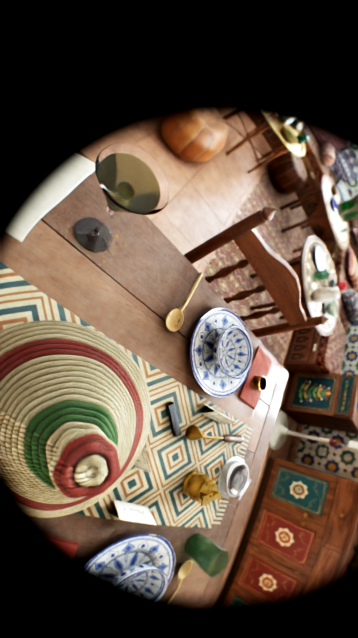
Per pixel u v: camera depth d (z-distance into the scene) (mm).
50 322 251
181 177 1394
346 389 1936
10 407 175
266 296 2092
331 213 1975
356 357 2513
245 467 632
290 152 1996
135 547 402
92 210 371
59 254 337
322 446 2242
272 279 625
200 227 1519
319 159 2238
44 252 320
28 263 304
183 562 509
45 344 226
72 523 338
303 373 2311
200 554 523
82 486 142
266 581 1484
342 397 1924
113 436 211
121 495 406
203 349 554
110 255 400
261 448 746
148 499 447
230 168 1758
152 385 461
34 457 163
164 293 485
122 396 264
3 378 191
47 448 160
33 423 168
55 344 233
